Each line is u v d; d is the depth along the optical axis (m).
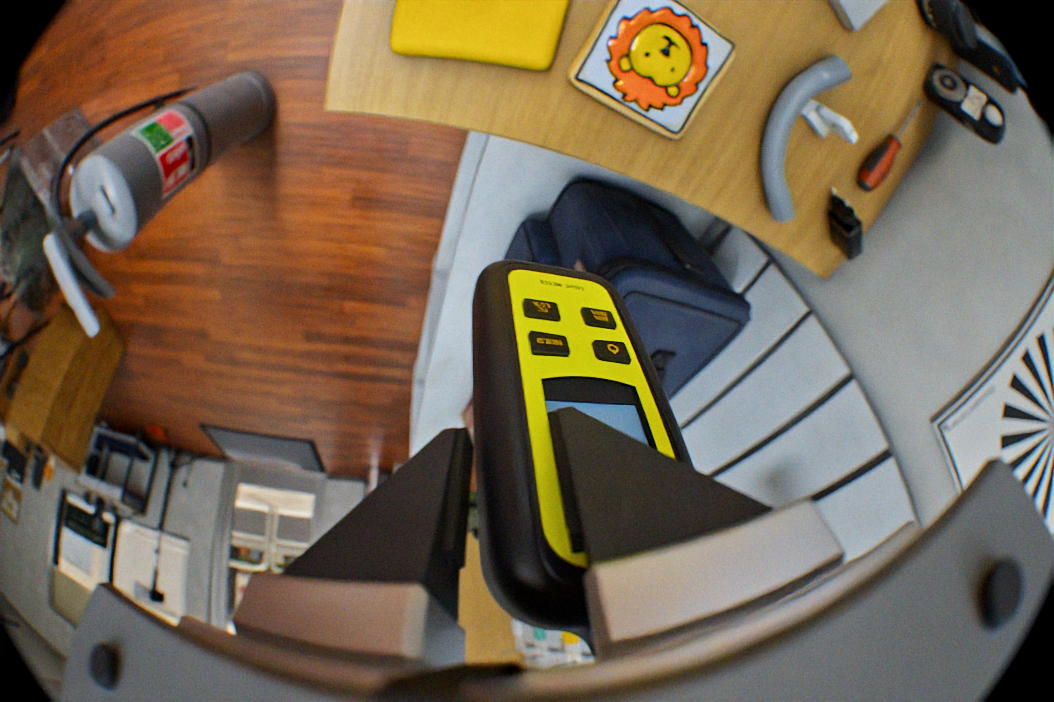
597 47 0.150
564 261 0.410
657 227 0.400
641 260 0.316
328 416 1.919
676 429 0.079
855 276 0.296
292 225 0.981
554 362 0.084
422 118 0.184
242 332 1.303
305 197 0.917
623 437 0.058
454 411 0.925
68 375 0.694
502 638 1.046
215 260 0.997
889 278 0.249
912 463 0.205
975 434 0.129
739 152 0.212
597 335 0.095
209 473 2.171
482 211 0.493
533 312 0.093
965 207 0.129
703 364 0.428
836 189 0.230
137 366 1.314
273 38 0.502
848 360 0.306
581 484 0.050
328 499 2.486
